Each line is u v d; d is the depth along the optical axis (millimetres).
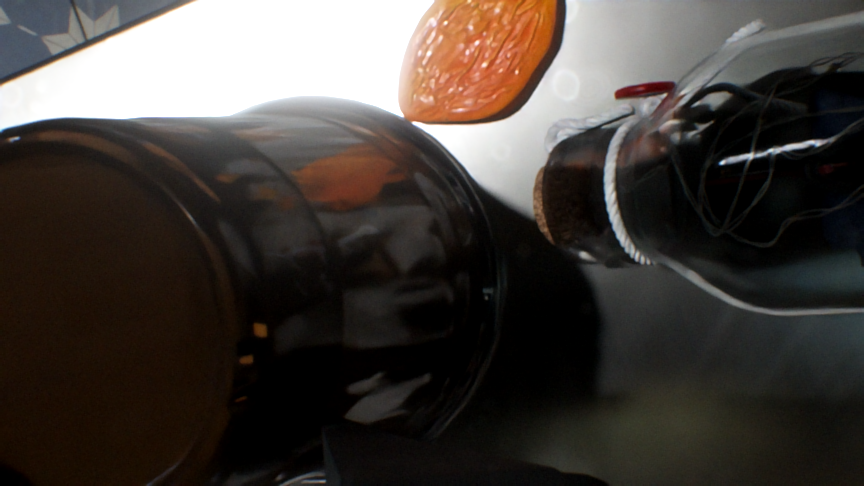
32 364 156
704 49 251
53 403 155
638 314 258
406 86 257
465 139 263
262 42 271
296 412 167
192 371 151
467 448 268
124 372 153
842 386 250
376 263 195
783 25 248
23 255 156
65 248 154
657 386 258
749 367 254
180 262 151
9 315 156
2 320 157
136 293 152
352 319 181
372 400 202
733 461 256
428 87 256
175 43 275
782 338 252
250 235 154
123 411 153
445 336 235
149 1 1184
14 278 156
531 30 251
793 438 253
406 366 214
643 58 254
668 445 258
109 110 279
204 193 151
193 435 151
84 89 280
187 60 275
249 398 154
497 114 261
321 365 172
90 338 154
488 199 263
